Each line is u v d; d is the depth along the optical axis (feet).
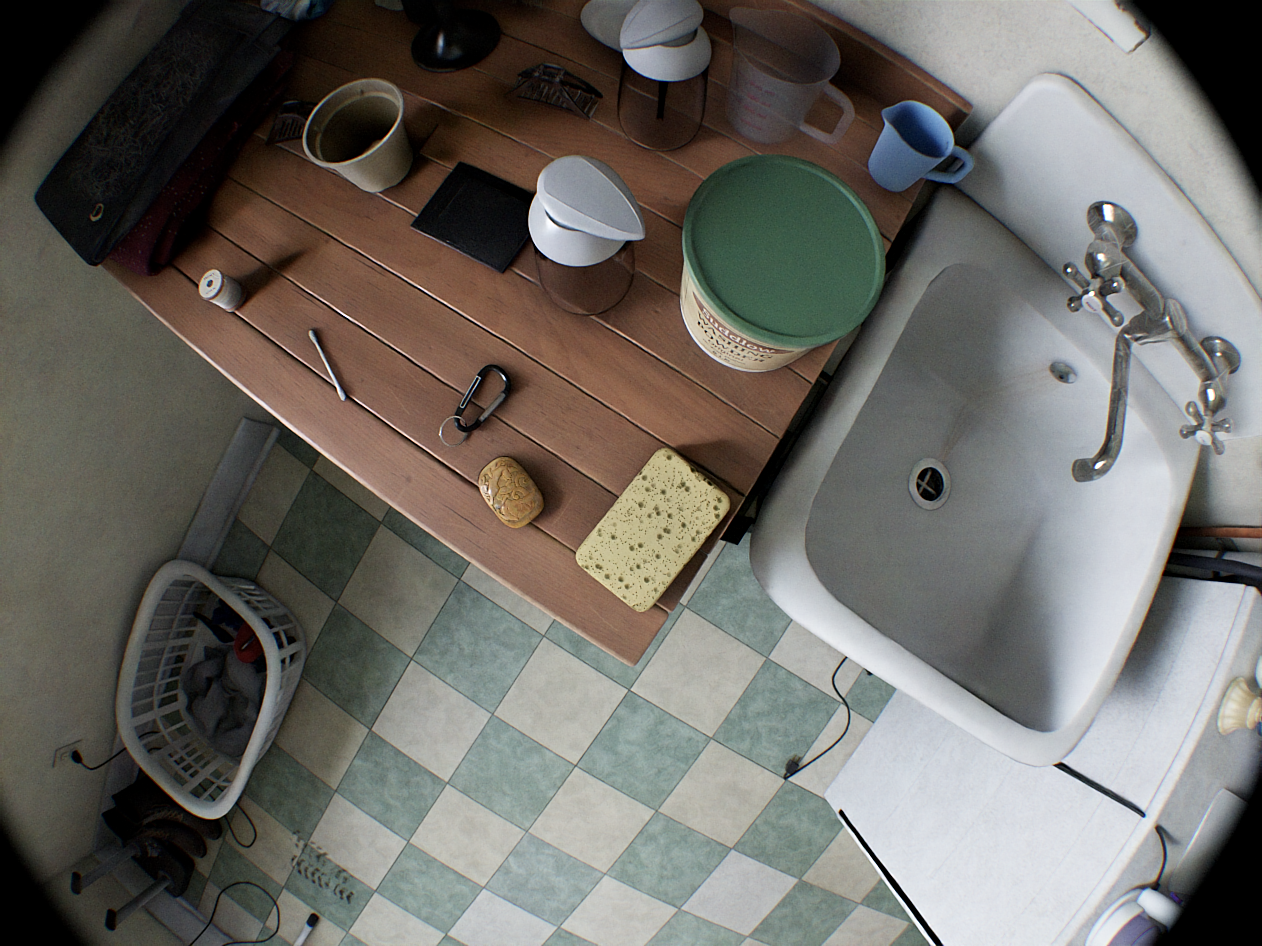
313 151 1.439
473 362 1.664
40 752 2.943
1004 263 1.792
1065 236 1.590
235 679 4.379
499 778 4.578
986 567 2.655
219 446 4.073
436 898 4.533
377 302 1.671
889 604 2.649
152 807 4.019
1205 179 0.973
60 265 1.874
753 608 4.624
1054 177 1.408
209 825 4.397
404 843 4.553
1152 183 1.104
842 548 2.663
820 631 1.758
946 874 2.651
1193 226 1.087
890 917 4.513
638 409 1.659
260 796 4.562
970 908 2.291
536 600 1.642
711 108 1.692
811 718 4.592
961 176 1.533
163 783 3.696
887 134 1.458
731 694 4.601
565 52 1.701
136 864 4.423
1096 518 2.218
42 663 2.806
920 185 1.684
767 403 1.659
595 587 1.643
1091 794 2.064
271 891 4.522
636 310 1.668
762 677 4.606
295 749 4.581
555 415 1.659
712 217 1.254
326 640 4.616
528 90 1.697
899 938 4.501
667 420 1.658
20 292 1.701
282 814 4.557
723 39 1.703
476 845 4.555
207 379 3.534
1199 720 1.652
